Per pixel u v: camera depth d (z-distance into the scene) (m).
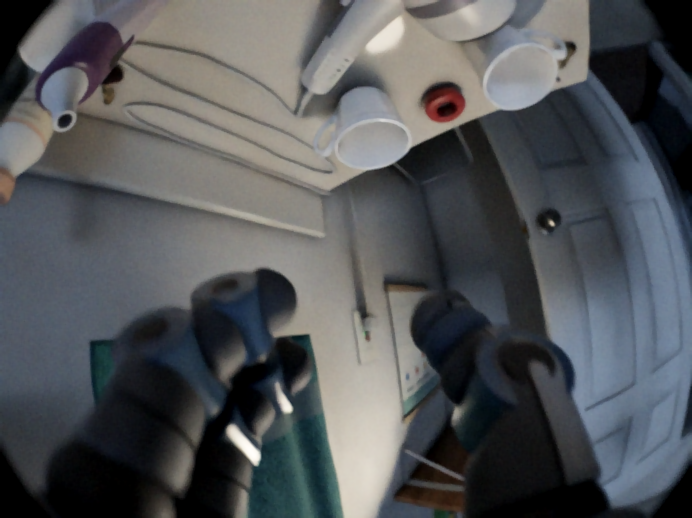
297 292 0.399
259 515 0.147
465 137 1.059
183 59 0.151
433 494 0.402
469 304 0.075
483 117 0.665
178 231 0.262
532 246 0.567
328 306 0.449
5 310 0.065
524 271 0.856
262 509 0.152
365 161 0.290
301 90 0.234
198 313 0.051
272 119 0.270
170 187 0.242
